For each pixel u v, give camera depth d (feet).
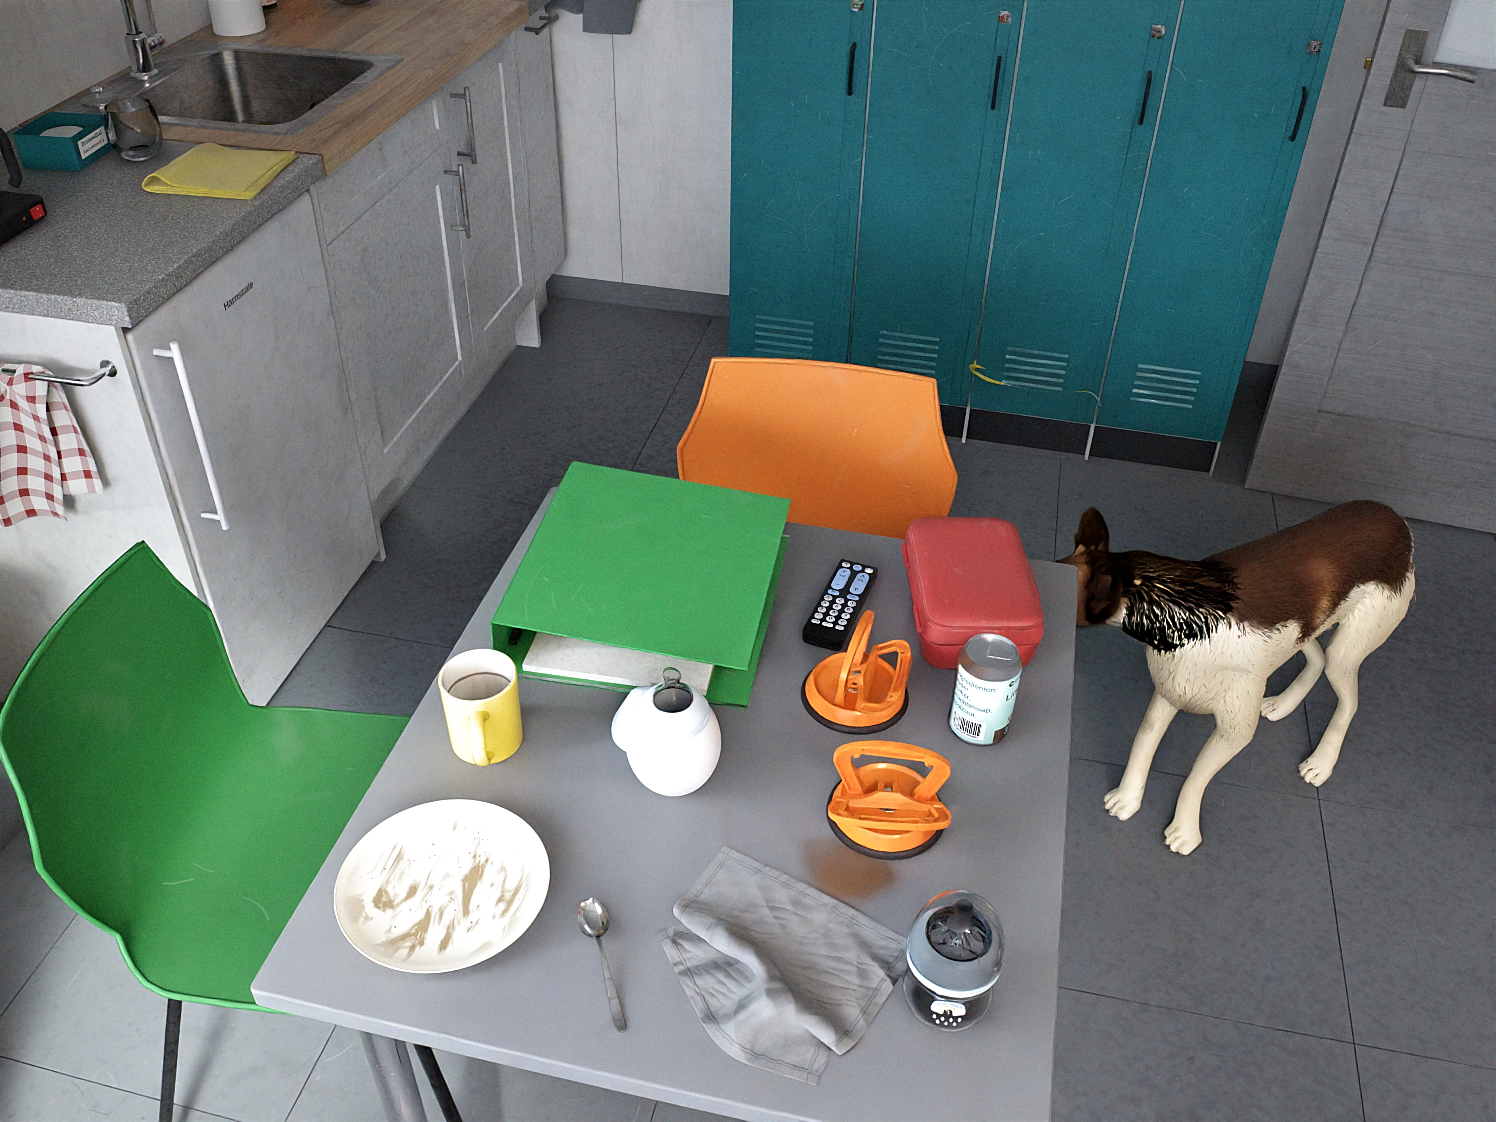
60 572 7.060
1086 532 6.293
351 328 8.168
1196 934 6.789
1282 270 10.640
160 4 8.674
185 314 6.408
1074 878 7.069
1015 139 8.860
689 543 5.031
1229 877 7.088
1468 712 8.137
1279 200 8.697
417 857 4.060
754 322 10.192
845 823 4.048
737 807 4.276
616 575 4.843
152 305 5.996
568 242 12.000
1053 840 4.189
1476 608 8.956
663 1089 3.495
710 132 11.044
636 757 4.165
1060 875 4.078
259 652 7.615
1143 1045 6.273
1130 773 7.289
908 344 9.995
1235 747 6.706
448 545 9.299
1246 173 8.640
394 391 8.962
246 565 7.330
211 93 8.735
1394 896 6.997
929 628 4.708
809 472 6.506
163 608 5.155
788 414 6.359
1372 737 7.951
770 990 3.607
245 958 4.829
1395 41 7.874
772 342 10.260
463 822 4.155
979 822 4.243
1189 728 7.989
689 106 10.946
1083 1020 6.379
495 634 4.657
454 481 9.929
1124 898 6.968
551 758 4.431
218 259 6.655
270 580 7.614
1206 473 10.214
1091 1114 5.988
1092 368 9.773
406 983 3.726
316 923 3.880
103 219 6.527
